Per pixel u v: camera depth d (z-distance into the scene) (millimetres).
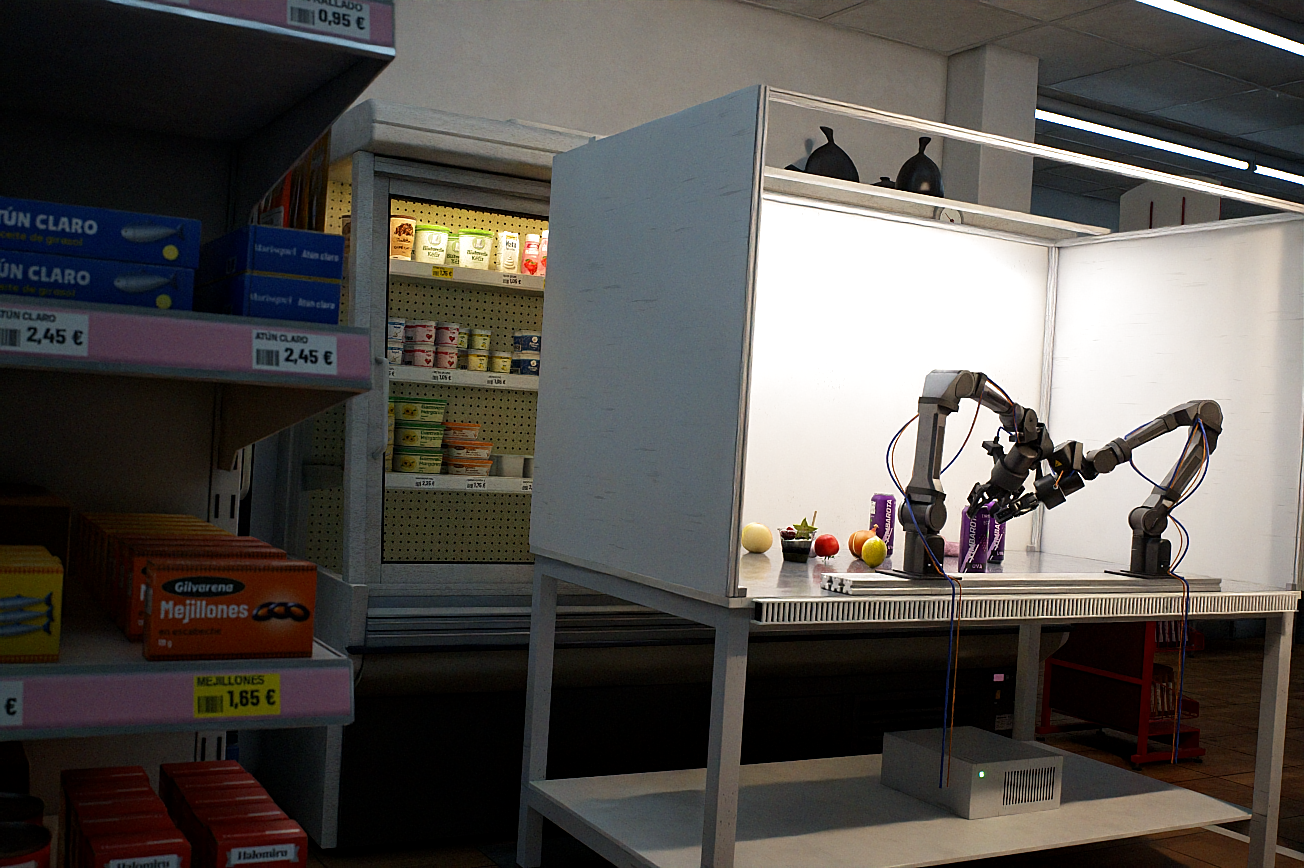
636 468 2805
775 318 3614
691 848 2795
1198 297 3620
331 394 1023
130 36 969
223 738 1371
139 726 868
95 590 1148
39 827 920
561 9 4257
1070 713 5082
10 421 1263
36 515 1035
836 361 3716
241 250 933
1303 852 3805
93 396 1300
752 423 3589
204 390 1353
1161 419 3089
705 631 3616
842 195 3908
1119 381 3847
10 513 1025
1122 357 3842
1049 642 4296
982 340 3970
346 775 3268
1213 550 3535
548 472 3201
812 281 3668
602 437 2964
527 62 4205
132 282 895
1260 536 3405
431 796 3380
